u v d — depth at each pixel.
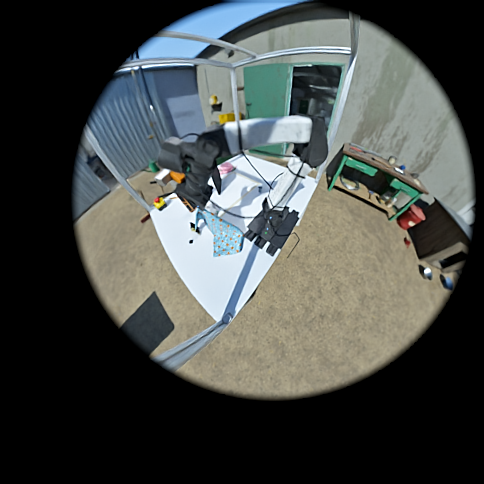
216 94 2.443
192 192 0.244
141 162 2.240
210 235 0.490
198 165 0.195
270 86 1.608
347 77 0.329
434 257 0.671
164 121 2.330
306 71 3.311
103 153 0.211
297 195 0.719
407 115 0.820
